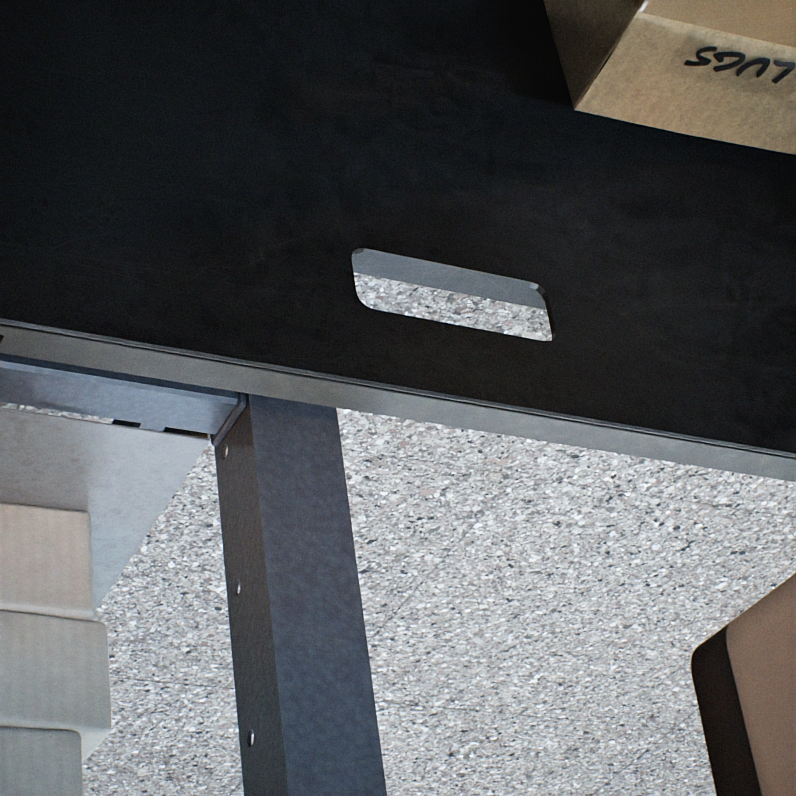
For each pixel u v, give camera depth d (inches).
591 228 38.46
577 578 66.80
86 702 35.36
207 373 32.46
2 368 33.70
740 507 64.16
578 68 37.12
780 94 37.38
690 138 41.70
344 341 33.68
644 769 81.63
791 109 37.78
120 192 33.36
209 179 34.50
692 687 75.43
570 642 70.81
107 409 35.13
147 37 35.93
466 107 38.91
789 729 2.38
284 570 33.55
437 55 39.47
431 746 76.87
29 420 34.97
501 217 37.44
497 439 58.77
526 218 37.75
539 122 39.68
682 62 36.39
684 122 37.72
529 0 42.01
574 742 78.35
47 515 37.20
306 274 34.21
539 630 69.69
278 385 33.01
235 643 34.15
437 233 36.35
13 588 35.96
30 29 34.68
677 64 36.43
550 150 39.31
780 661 2.49
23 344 31.15
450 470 59.89
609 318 37.13
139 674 68.51
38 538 36.80
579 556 65.51
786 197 42.02
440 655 70.33
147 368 32.12
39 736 34.51
